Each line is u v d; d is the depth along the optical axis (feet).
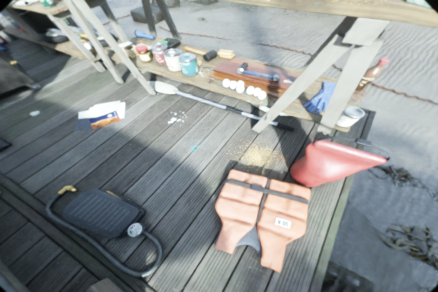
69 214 2.424
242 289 2.306
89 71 5.414
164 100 4.506
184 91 4.678
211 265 2.462
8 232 2.848
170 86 4.730
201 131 3.863
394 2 1.236
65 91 4.889
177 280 2.386
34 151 3.743
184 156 3.513
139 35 4.604
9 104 4.645
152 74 5.200
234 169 3.298
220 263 2.470
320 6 1.431
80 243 2.701
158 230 2.750
